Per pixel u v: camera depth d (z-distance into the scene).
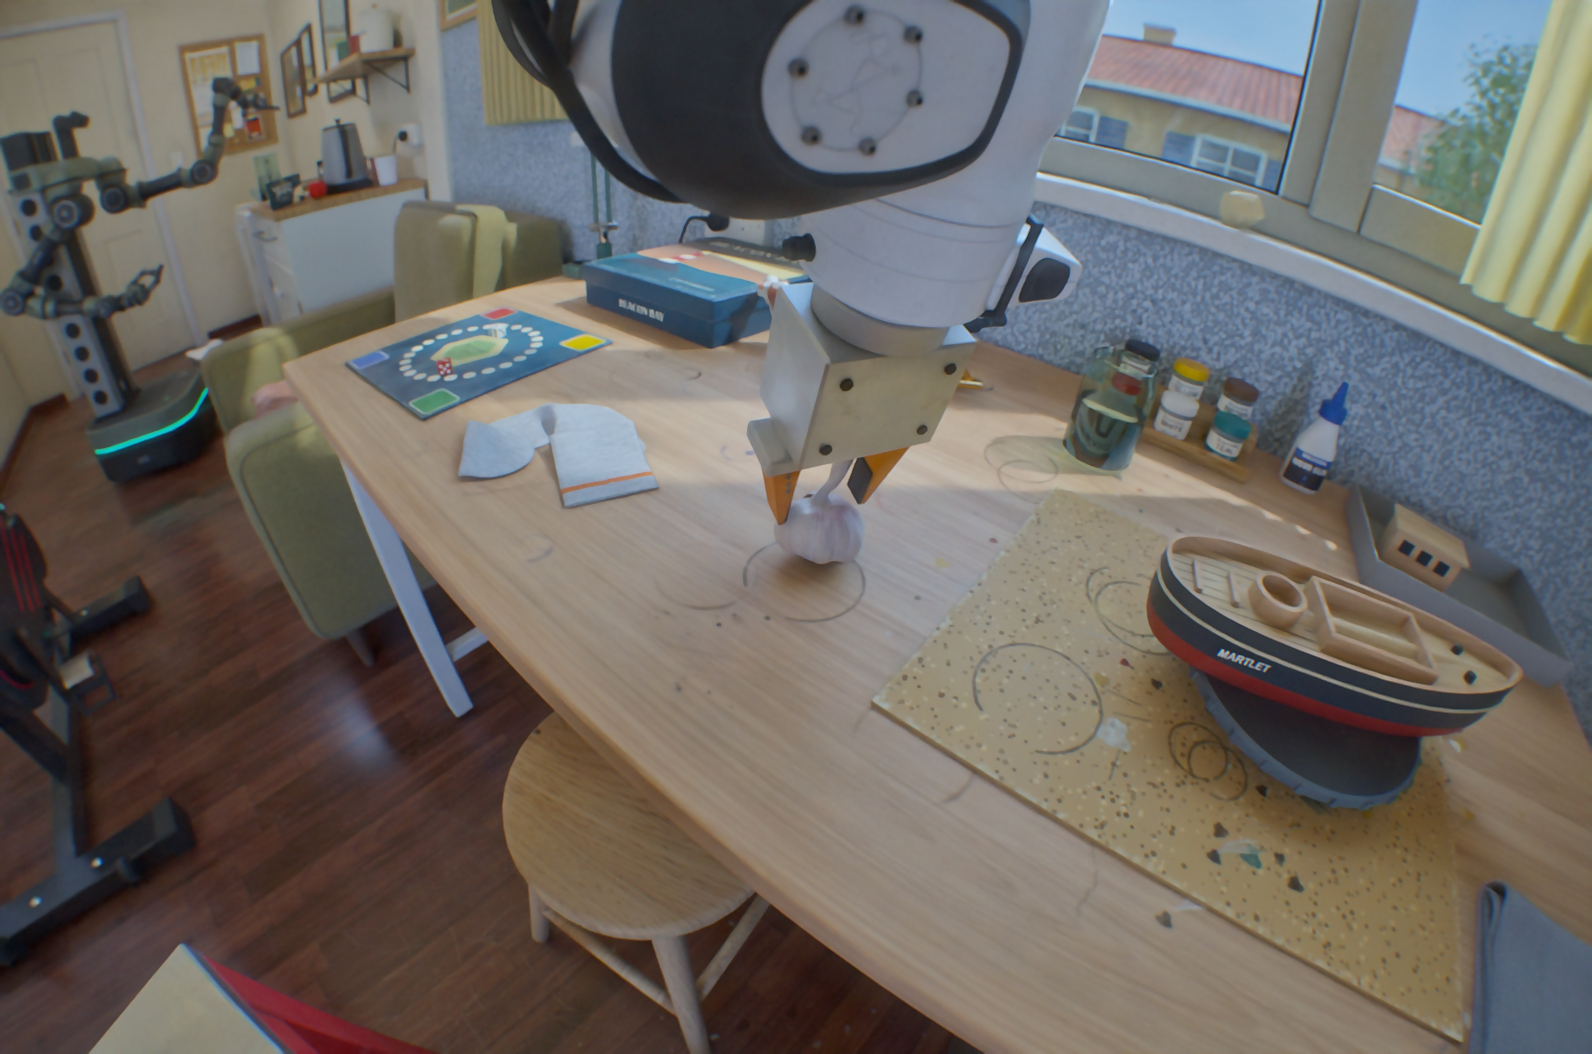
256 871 0.748
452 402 0.555
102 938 0.558
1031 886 0.225
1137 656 0.332
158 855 0.686
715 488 0.462
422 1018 0.633
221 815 0.811
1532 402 0.360
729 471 0.482
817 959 0.780
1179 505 0.479
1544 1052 0.104
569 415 0.515
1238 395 0.534
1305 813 0.235
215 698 1.013
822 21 0.098
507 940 0.758
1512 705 0.274
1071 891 0.221
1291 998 0.164
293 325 1.253
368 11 1.268
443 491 0.440
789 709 0.303
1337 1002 0.157
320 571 0.946
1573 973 0.121
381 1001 0.638
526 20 0.093
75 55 1.575
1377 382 0.482
